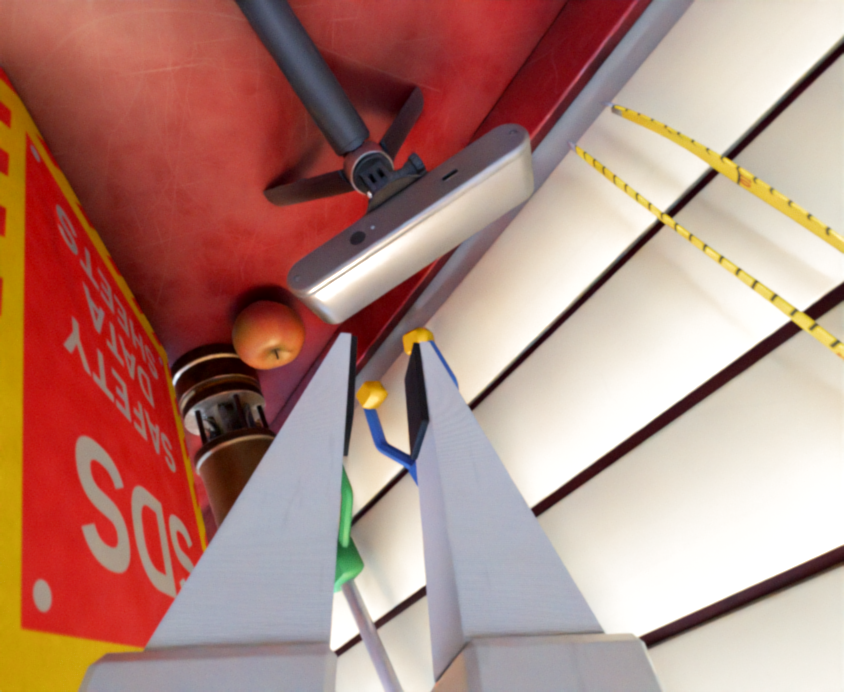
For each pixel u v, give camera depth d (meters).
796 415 0.230
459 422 0.106
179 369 0.433
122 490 0.194
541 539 0.084
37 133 0.249
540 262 0.339
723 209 0.260
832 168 0.228
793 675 0.223
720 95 0.265
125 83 0.258
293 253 0.409
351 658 0.452
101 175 0.287
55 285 0.198
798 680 0.221
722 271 0.257
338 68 0.306
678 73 0.282
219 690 0.054
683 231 0.230
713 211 0.263
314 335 0.514
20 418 0.133
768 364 0.239
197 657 0.056
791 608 0.225
